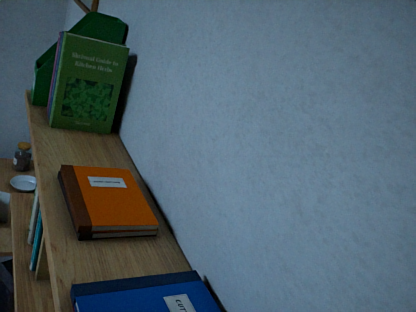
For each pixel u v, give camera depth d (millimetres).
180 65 775
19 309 911
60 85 941
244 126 571
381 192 371
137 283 554
